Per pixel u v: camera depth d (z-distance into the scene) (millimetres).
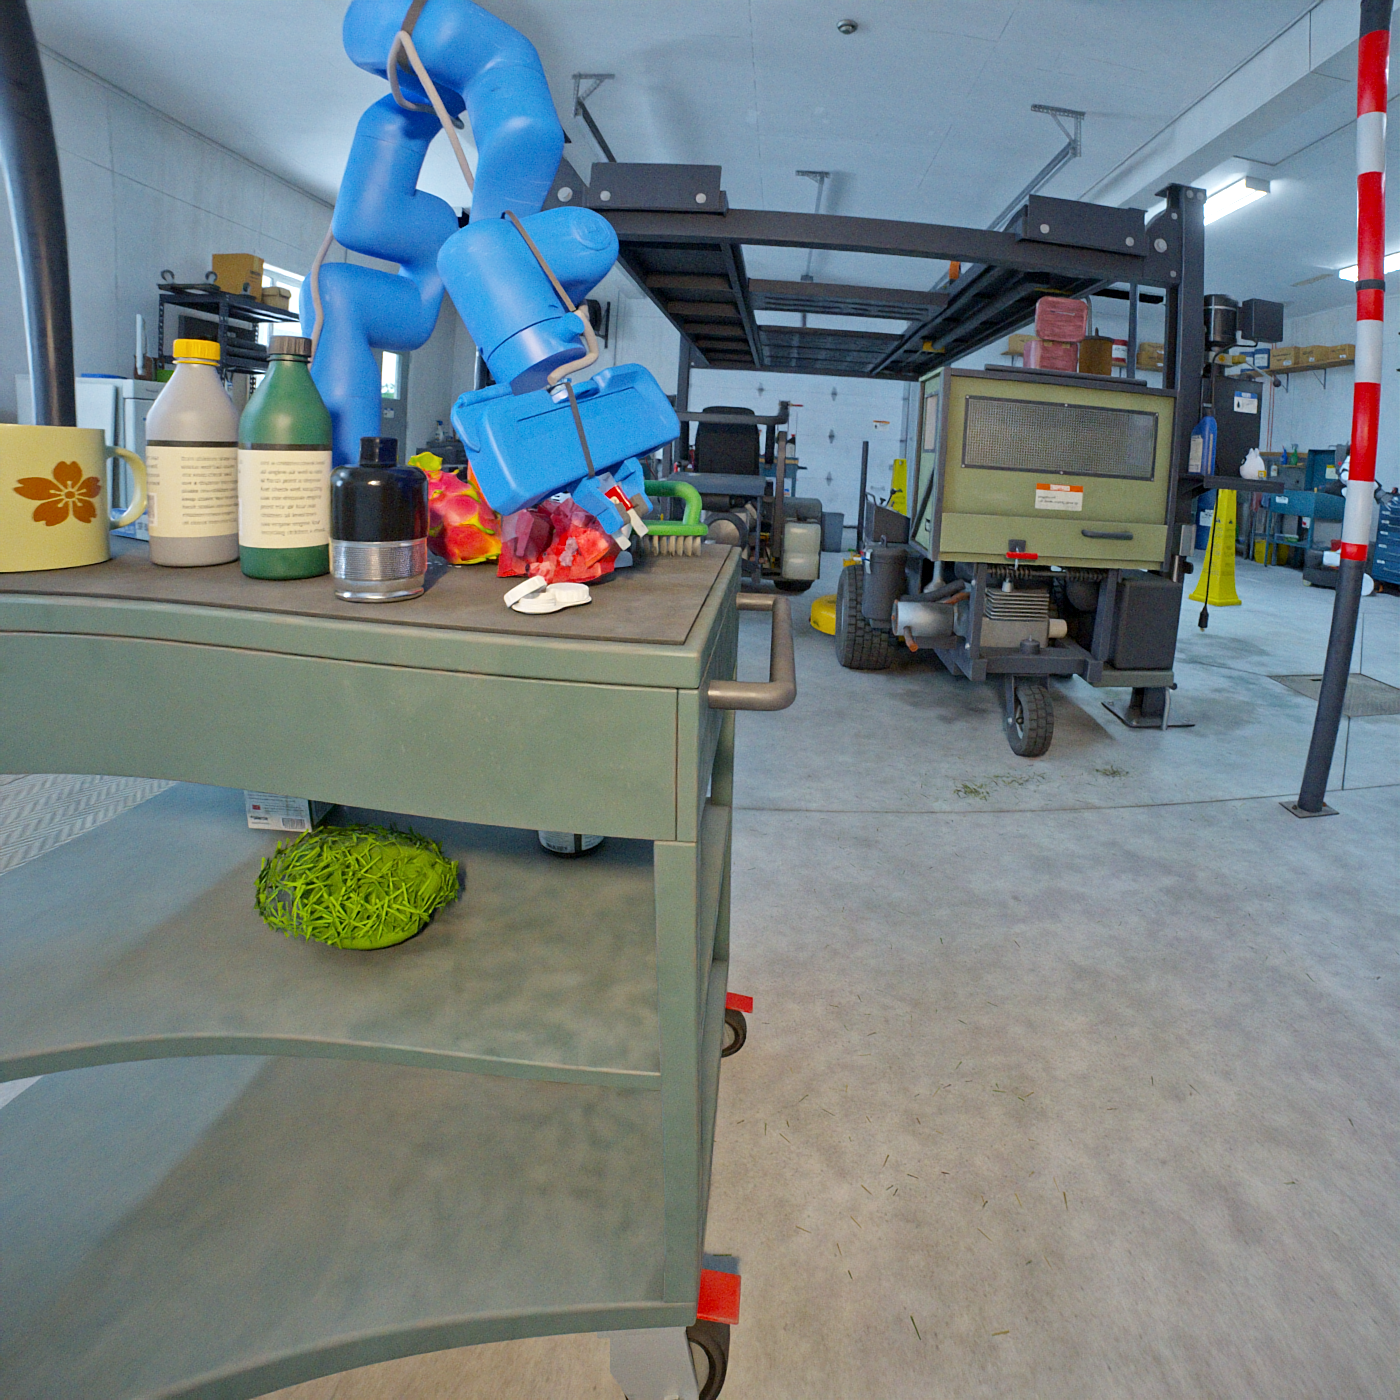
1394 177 3839
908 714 2577
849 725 2441
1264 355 8077
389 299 755
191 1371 488
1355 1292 682
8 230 3113
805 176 5203
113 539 638
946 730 2434
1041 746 2139
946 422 2045
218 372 3917
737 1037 967
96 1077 668
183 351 527
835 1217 717
